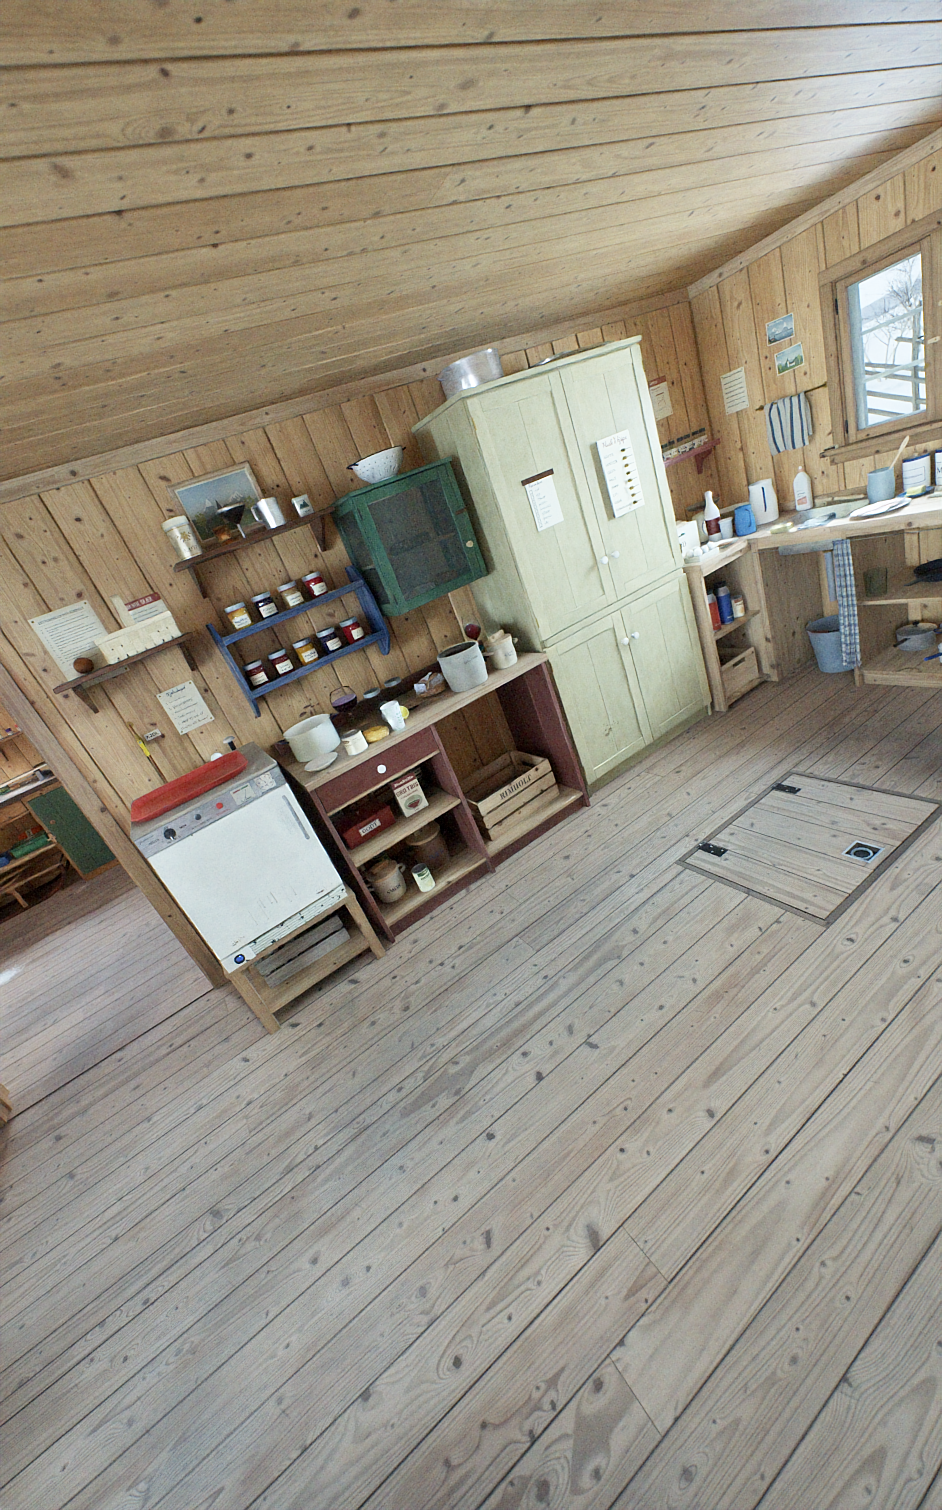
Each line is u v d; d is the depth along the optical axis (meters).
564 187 1.510
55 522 2.122
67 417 1.702
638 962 1.992
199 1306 1.511
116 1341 1.507
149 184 0.938
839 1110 1.391
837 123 1.807
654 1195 1.371
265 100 0.864
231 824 2.043
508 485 2.455
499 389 2.347
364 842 2.545
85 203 0.924
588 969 2.043
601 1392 1.115
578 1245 1.337
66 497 2.115
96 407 1.713
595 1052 1.751
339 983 2.450
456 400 2.308
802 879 2.060
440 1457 1.115
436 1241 1.449
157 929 3.477
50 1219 1.914
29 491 2.046
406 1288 1.382
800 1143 1.359
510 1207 1.458
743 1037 1.631
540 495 2.537
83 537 2.162
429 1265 1.408
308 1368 1.312
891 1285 1.105
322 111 0.929
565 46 1.001
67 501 2.119
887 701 2.868
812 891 1.997
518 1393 1.155
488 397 2.330
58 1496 1.268
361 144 1.043
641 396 2.695
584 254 2.073
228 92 0.825
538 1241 1.372
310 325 1.739
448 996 2.165
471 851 2.814
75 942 3.721
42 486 2.060
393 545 2.504
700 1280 1.208
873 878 1.955
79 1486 1.270
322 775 2.238
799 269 2.831
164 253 1.131
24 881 4.502
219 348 1.647
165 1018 2.655
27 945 3.947
